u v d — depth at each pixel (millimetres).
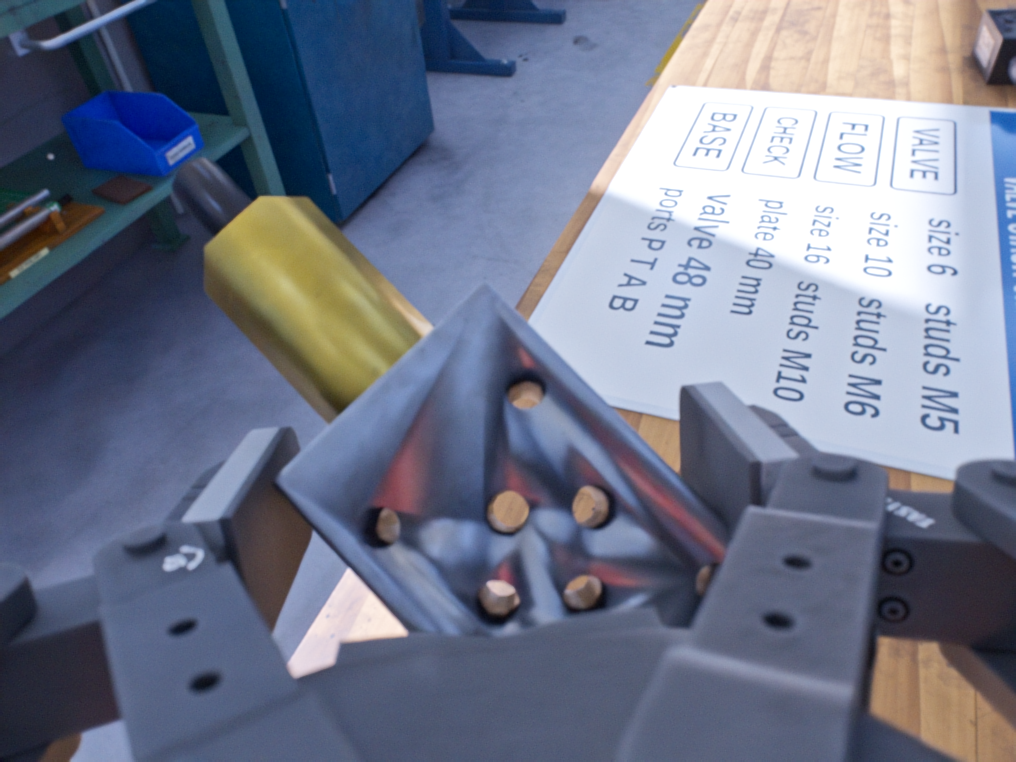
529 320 482
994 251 490
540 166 2446
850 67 722
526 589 113
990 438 380
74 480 1615
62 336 2000
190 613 68
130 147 1657
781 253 510
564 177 2379
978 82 674
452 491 115
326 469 116
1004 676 84
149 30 2050
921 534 87
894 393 408
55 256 1472
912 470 371
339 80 2090
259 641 63
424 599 113
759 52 768
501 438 116
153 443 1676
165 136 1800
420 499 115
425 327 137
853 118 641
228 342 1917
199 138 1761
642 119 681
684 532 113
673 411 413
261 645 62
